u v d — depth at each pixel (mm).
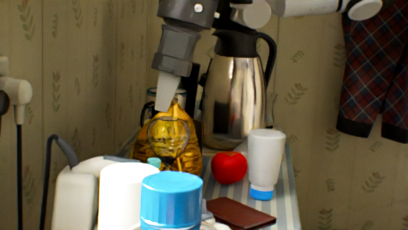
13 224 962
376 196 1997
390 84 1834
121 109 1672
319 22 1905
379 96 1841
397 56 1795
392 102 1835
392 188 1987
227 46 1290
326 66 1930
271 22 1919
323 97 1950
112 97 1559
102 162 748
